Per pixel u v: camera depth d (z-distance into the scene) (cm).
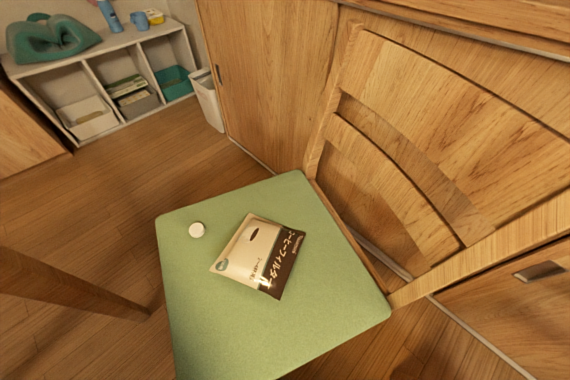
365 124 62.1
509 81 37.4
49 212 113.0
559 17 28.5
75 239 104.2
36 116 122.3
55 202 116.5
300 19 56.4
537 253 47.2
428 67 33.4
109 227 107.5
